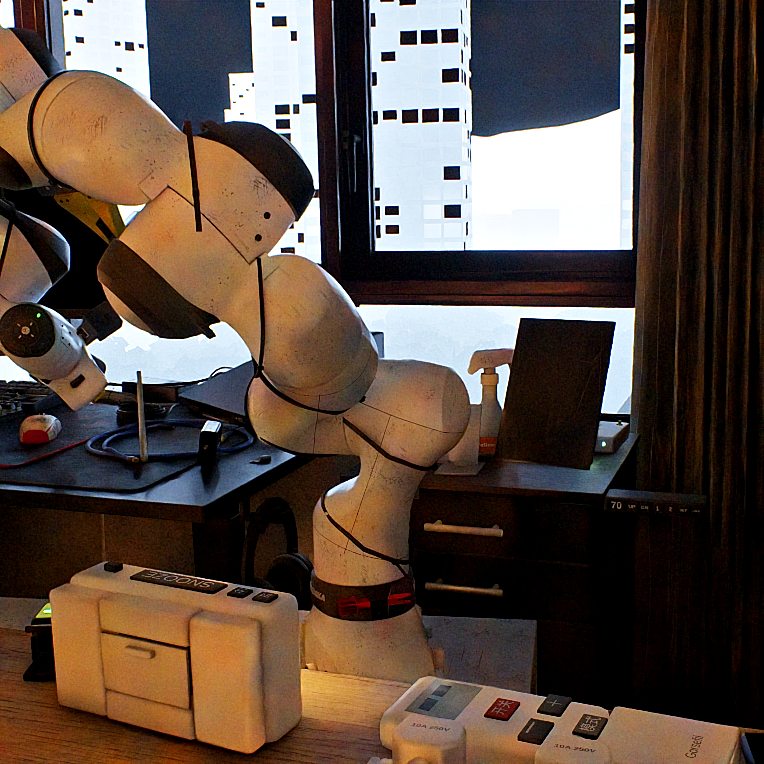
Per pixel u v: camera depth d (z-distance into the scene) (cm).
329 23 234.6
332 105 237.3
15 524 284.5
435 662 125.6
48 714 54.3
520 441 184.6
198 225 95.4
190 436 199.9
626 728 47.7
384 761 42.6
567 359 184.6
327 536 124.7
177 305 96.6
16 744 51.3
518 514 177.8
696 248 209.1
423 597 186.0
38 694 56.5
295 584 183.3
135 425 207.4
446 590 180.7
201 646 49.4
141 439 180.8
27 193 226.5
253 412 124.7
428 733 39.5
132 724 52.3
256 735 49.3
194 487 166.0
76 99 99.1
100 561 277.1
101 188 97.5
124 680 51.9
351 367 107.4
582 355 183.4
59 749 50.8
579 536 174.9
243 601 50.5
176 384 234.9
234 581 200.3
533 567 178.4
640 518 219.5
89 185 98.3
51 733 52.3
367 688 56.3
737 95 199.7
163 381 241.2
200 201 96.4
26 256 145.7
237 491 165.4
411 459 121.3
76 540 278.6
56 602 53.3
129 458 180.0
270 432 124.5
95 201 142.0
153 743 51.2
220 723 49.6
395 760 39.6
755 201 206.7
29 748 50.9
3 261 144.1
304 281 99.3
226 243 96.8
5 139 106.1
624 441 202.8
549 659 180.1
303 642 129.6
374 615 122.8
